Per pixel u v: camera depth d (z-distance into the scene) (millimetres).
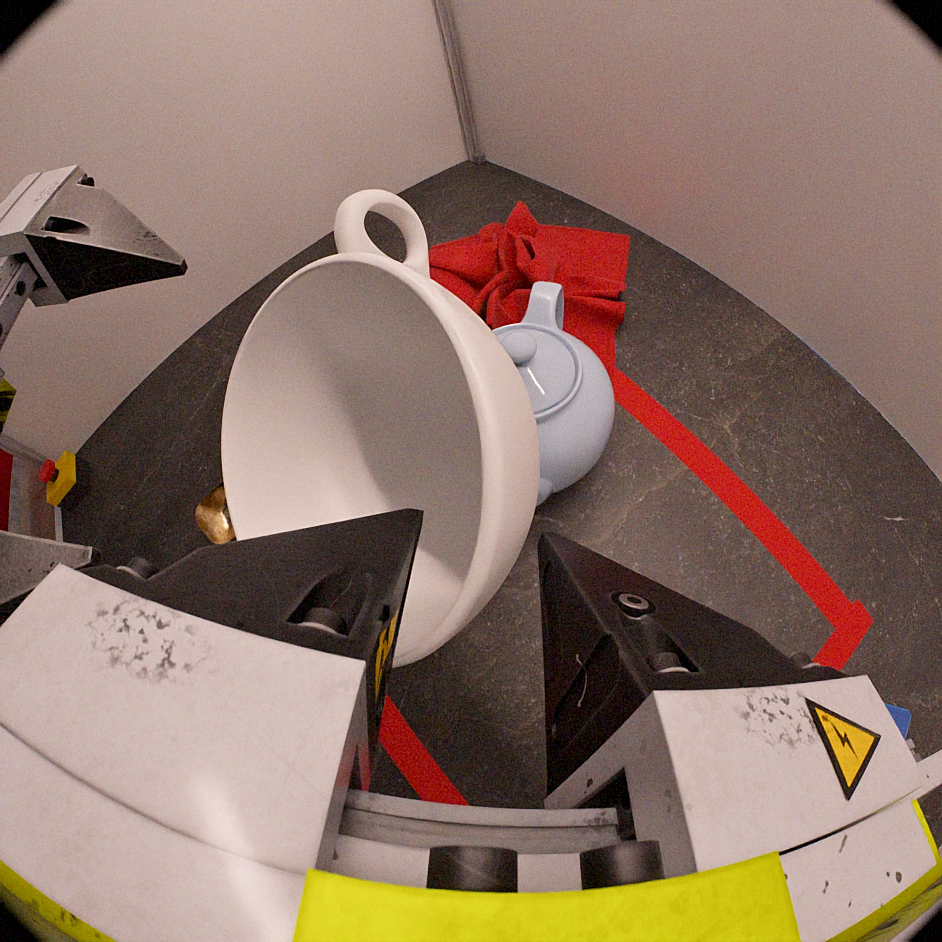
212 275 538
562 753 57
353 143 514
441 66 472
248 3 251
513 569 351
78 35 150
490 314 403
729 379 385
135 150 320
